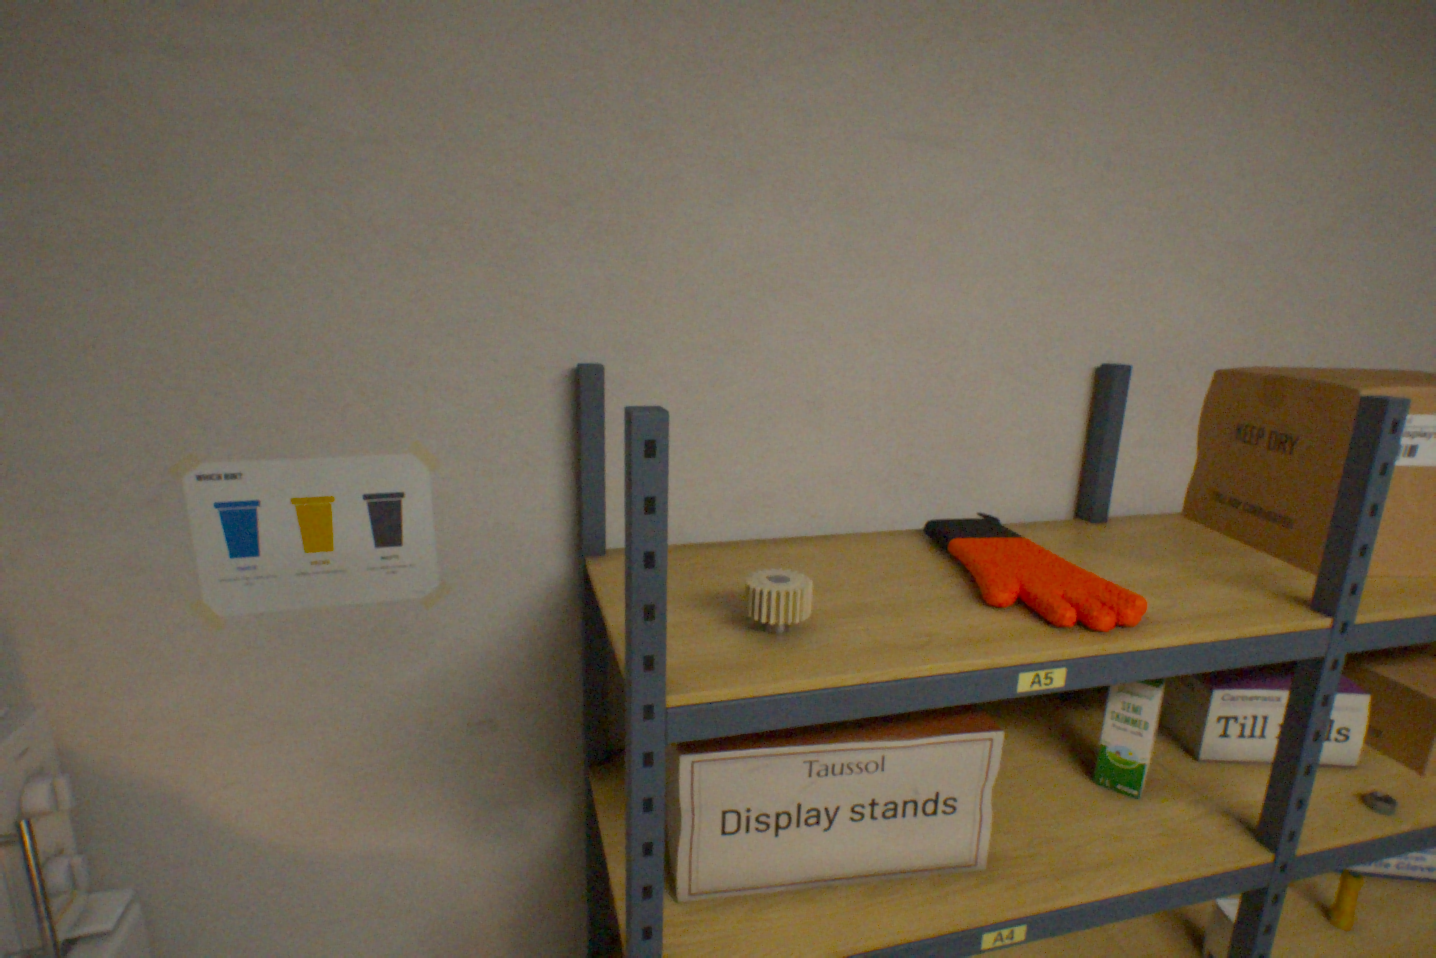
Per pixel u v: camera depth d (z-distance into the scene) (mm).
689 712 718
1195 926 1344
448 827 1177
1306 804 997
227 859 1098
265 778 1083
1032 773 1172
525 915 1253
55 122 842
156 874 1076
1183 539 1227
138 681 1007
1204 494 1304
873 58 1061
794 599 820
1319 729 967
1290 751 985
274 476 988
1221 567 1100
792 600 822
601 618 1108
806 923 881
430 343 1000
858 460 1209
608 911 1237
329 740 1094
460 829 1184
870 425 1200
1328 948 1305
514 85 952
